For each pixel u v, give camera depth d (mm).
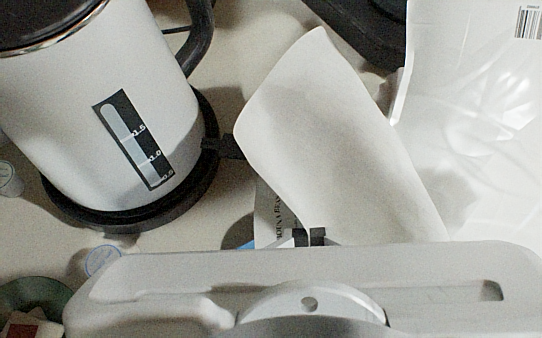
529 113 238
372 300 143
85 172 311
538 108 236
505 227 267
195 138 371
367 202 275
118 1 241
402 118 279
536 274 159
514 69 233
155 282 178
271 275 175
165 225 393
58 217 401
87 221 373
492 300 149
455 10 245
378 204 271
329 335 85
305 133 294
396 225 267
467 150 256
